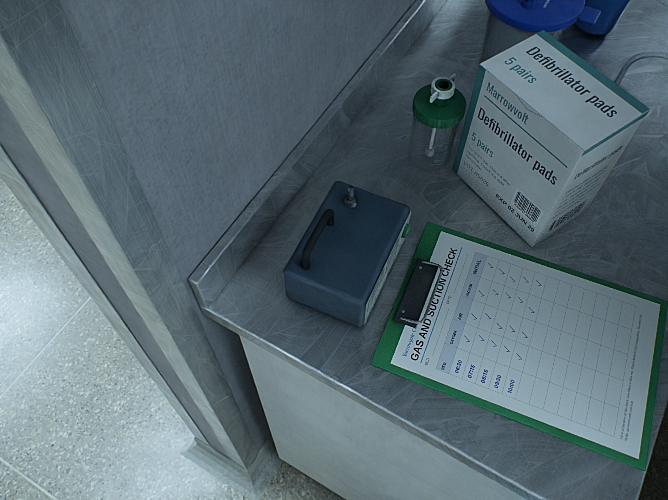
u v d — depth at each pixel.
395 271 0.806
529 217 0.797
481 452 0.682
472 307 0.774
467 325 0.761
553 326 0.761
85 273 0.732
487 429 0.696
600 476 0.670
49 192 0.563
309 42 0.730
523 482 0.666
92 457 1.527
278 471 1.512
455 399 0.714
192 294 0.753
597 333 0.756
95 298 0.816
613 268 0.811
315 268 0.722
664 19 1.085
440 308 0.773
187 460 1.525
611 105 0.692
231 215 0.751
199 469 1.513
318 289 0.714
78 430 1.563
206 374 0.911
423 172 0.896
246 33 0.600
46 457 1.526
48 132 0.443
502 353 0.741
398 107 0.965
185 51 0.528
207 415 1.090
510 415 0.702
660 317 0.769
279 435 1.214
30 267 1.818
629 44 1.049
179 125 0.569
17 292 1.773
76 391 1.617
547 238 0.835
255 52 0.631
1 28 0.361
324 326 0.763
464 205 0.864
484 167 0.825
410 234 0.837
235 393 1.085
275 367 0.843
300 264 0.725
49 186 0.548
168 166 0.583
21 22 0.371
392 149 0.919
